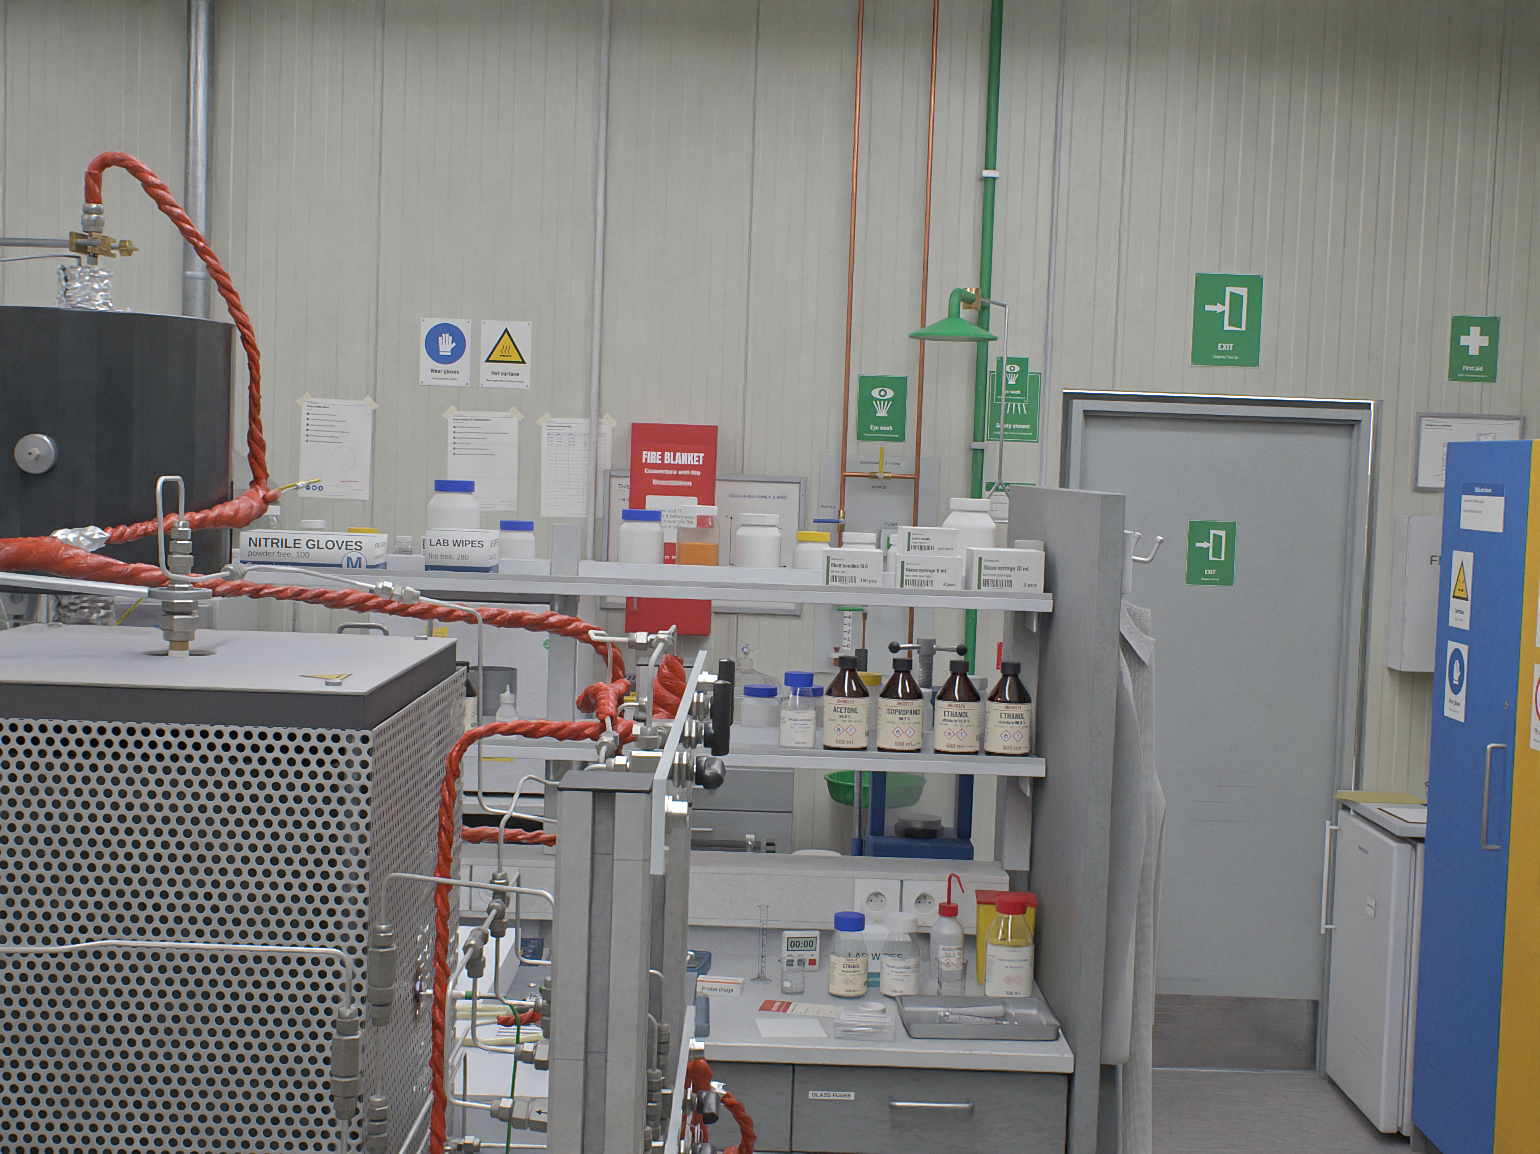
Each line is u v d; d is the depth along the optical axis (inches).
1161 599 239.45
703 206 234.21
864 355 235.31
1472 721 201.86
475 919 148.47
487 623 61.35
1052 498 145.20
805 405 235.58
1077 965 126.87
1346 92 234.02
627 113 233.55
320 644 56.02
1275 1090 236.75
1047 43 233.45
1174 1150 214.40
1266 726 240.39
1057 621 140.58
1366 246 235.03
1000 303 226.51
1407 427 236.24
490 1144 56.90
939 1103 126.06
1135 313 235.27
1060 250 234.79
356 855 46.16
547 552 236.33
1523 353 235.86
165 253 234.07
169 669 48.64
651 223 234.28
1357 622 237.48
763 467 235.95
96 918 45.74
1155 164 234.32
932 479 235.86
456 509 148.92
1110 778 125.14
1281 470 238.70
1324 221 234.83
